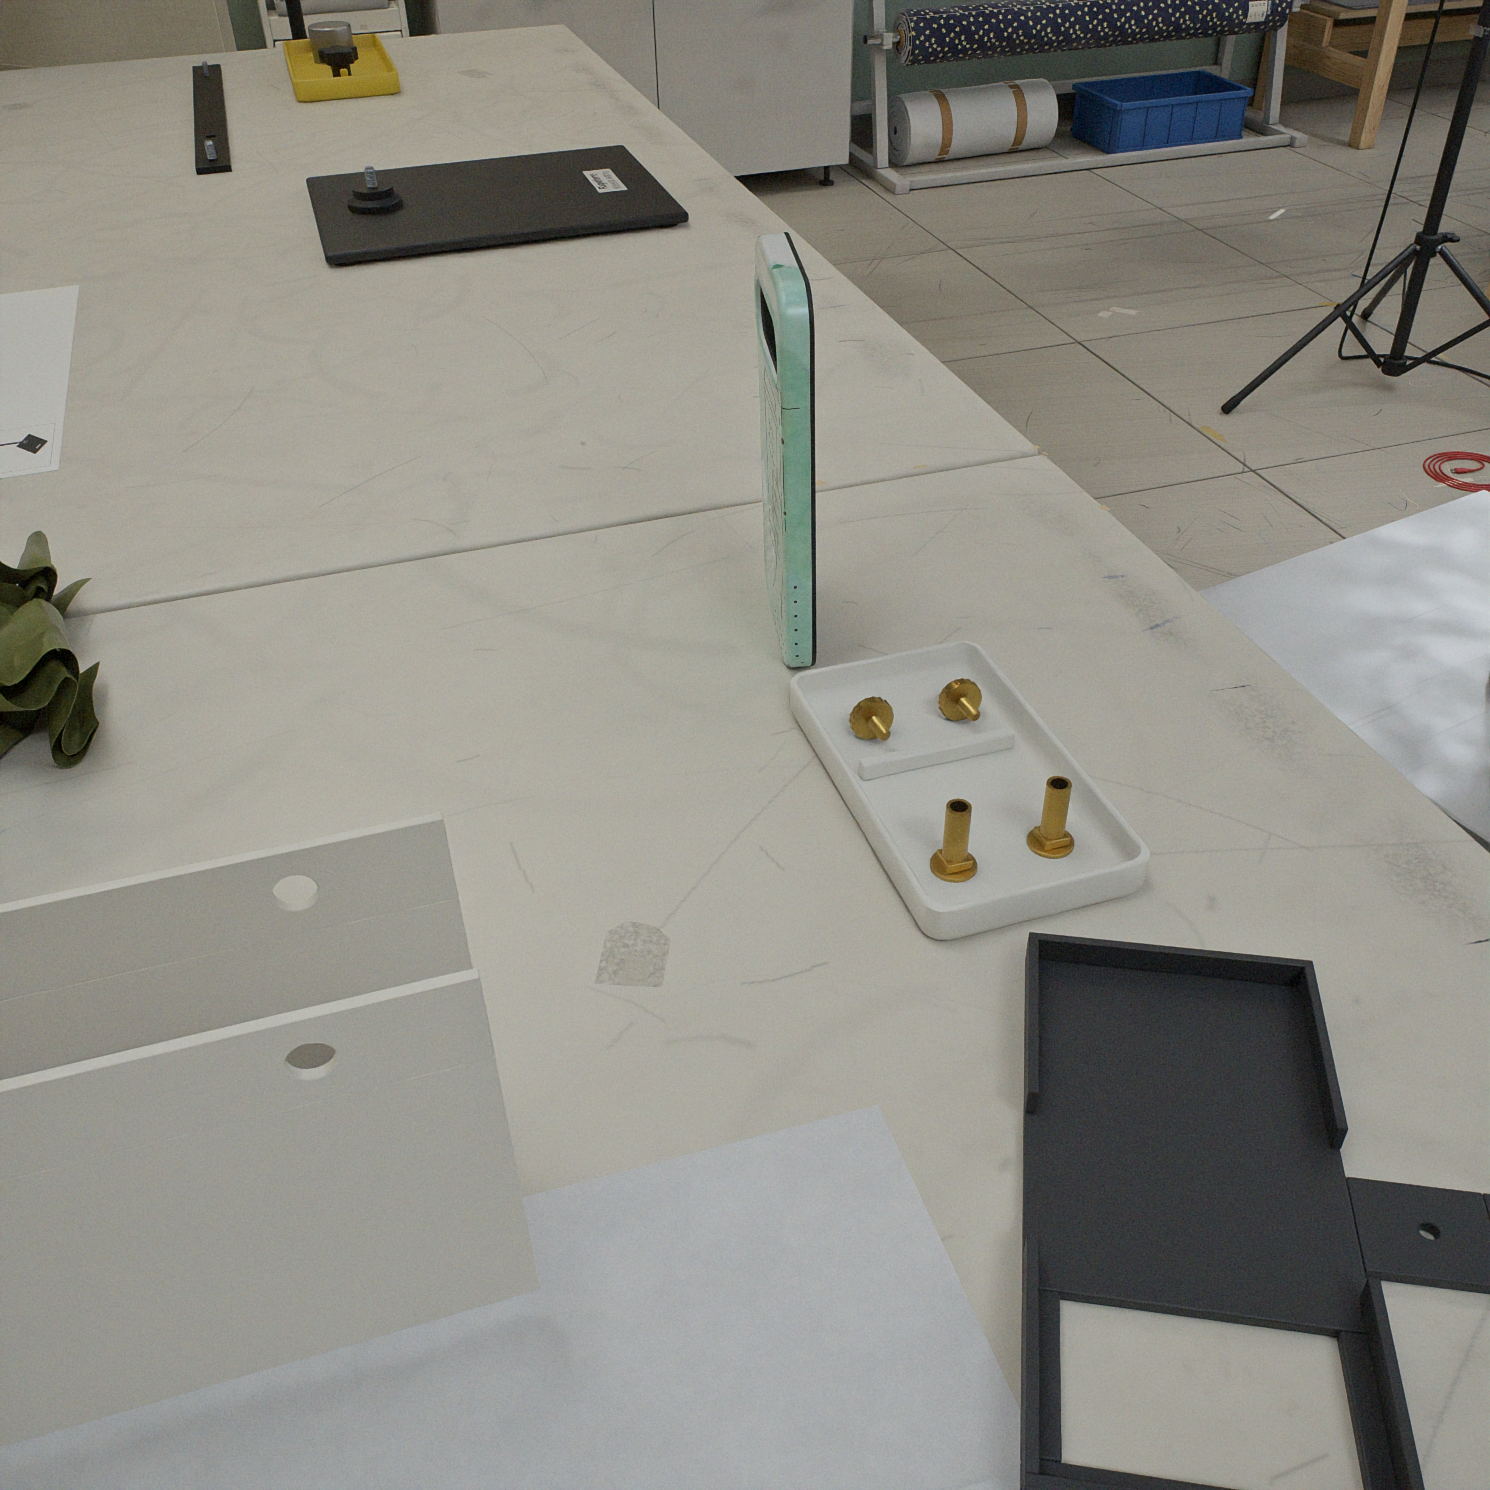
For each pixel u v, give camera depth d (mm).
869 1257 362
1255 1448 322
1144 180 3693
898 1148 389
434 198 1067
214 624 612
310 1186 299
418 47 1555
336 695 567
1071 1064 406
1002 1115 397
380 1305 330
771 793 513
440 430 765
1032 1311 335
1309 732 536
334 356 851
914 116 3728
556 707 558
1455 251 3210
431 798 514
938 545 655
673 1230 370
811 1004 431
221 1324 316
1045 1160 380
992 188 3663
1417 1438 323
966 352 2795
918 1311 350
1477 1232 360
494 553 657
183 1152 282
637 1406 332
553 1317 351
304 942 326
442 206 1051
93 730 530
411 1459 323
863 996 434
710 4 3326
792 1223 371
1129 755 526
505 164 1138
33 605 541
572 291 933
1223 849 484
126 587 638
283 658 590
